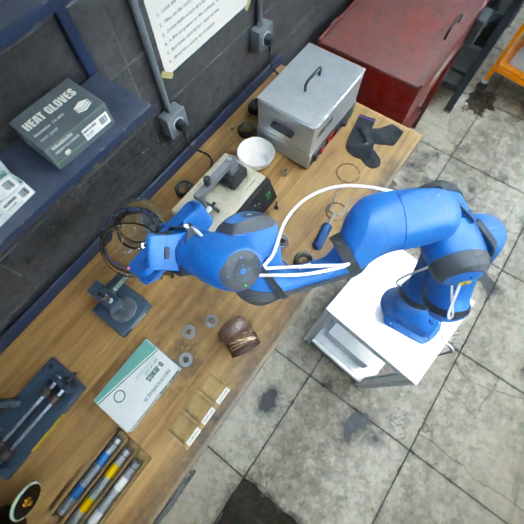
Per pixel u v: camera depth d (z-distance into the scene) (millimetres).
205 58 1152
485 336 1961
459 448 1762
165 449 996
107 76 887
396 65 1494
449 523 1649
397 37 1558
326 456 1764
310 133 1152
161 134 1185
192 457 986
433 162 2403
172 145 1269
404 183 2347
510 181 2331
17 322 1094
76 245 1147
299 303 1142
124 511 944
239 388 1050
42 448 1006
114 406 999
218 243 557
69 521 914
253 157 1351
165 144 1233
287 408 1851
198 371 1072
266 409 1852
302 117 1140
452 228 594
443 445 1768
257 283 634
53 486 970
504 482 1703
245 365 1075
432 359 1211
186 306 1149
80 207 1066
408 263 1344
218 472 1751
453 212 584
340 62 1228
